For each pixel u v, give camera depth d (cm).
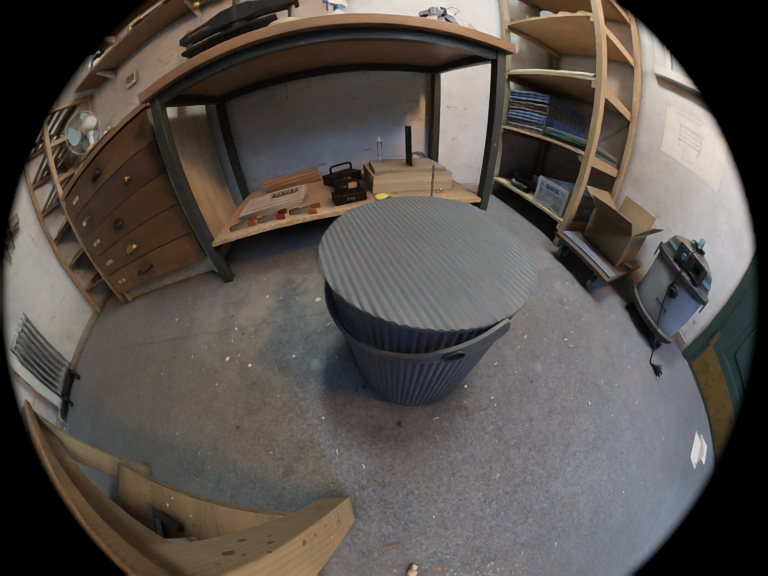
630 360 40.1
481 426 39.5
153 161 38.1
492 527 22.3
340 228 31.9
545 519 19.5
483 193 73.3
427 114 91.0
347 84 72.7
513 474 30.1
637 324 48.9
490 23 40.8
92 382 34.3
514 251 26.4
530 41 42.3
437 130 93.5
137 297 77.1
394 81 74.7
